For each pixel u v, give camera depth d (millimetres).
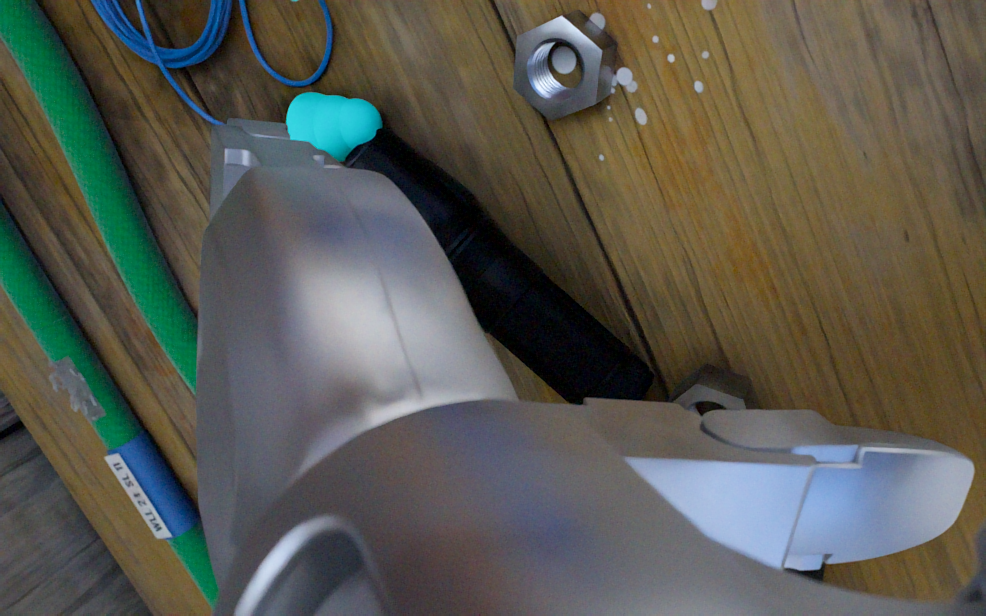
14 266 450
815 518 144
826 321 285
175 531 490
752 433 142
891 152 253
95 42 375
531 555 71
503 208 321
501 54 294
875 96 248
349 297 116
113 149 393
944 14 232
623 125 286
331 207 135
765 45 255
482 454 86
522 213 318
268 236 124
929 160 250
